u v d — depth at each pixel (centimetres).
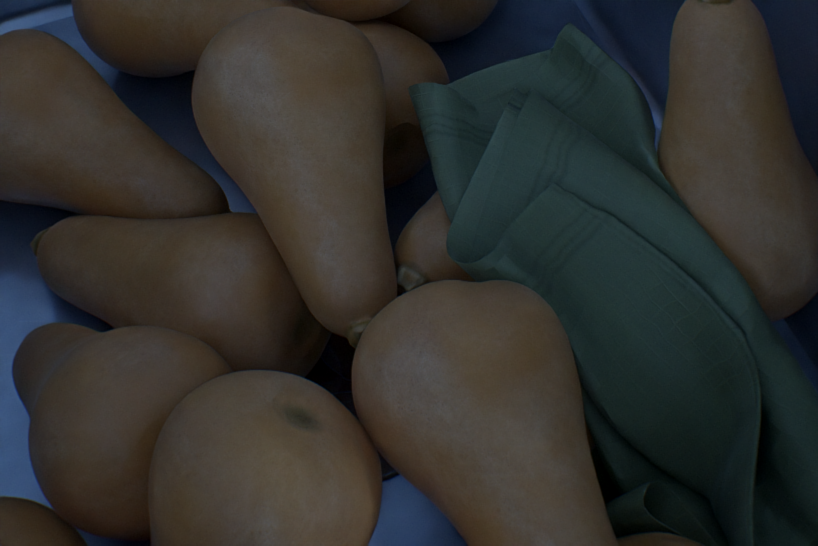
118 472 50.9
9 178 63.1
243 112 56.4
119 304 59.6
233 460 46.6
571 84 61.0
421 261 56.8
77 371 52.4
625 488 54.8
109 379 51.6
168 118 69.9
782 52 59.4
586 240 55.2
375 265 55.2
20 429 60.3
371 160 57.0
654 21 68.4
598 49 60.4
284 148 56.0
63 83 63.4
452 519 48.9
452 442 47.7
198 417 47.9
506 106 57.3
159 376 51.8
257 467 46.4
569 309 53.5
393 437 48.7
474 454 47.6
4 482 59.0
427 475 48.5
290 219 55.8
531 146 56.5
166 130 69.5
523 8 73.6
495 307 49.1
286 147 56.0
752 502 50.3
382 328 49.5
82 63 64.9
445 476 48.1
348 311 54.9
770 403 53.4
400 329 49.0
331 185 55.7
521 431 47.6
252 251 57.3
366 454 49.2
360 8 63.3
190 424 47.8
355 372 50.1
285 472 46.4
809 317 62.1
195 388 52.2
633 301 54.9
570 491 47.5
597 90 60.2
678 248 54.6
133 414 51.1
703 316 54.1
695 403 54.8
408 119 63.3
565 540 46.9
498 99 60.4
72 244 61.8
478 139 59.0
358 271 54.9
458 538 57.2
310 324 58.5
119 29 67.0
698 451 55.3
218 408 47.9
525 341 48.7
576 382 49.9
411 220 58.2
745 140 55.0
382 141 58.3
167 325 57.2
